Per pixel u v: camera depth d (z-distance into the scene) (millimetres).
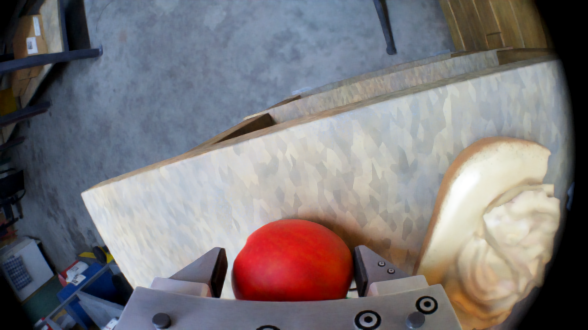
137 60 1139
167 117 1177
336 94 494
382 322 65
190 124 1152
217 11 970
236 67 1020
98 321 1279
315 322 68
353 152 134
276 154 146
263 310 74
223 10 962
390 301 72
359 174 136
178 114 1155
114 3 1086
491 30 451
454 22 672
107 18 1123
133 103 1216
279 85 995
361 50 874
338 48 895
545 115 91
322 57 921
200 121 1133
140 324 64
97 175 1475
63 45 953
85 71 1269
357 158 134
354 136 132
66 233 1953
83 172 1526
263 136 146
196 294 93
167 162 183
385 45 844
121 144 1320
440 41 774
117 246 223
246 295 109
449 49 769
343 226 148
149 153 1272
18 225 2855
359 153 133
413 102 118
